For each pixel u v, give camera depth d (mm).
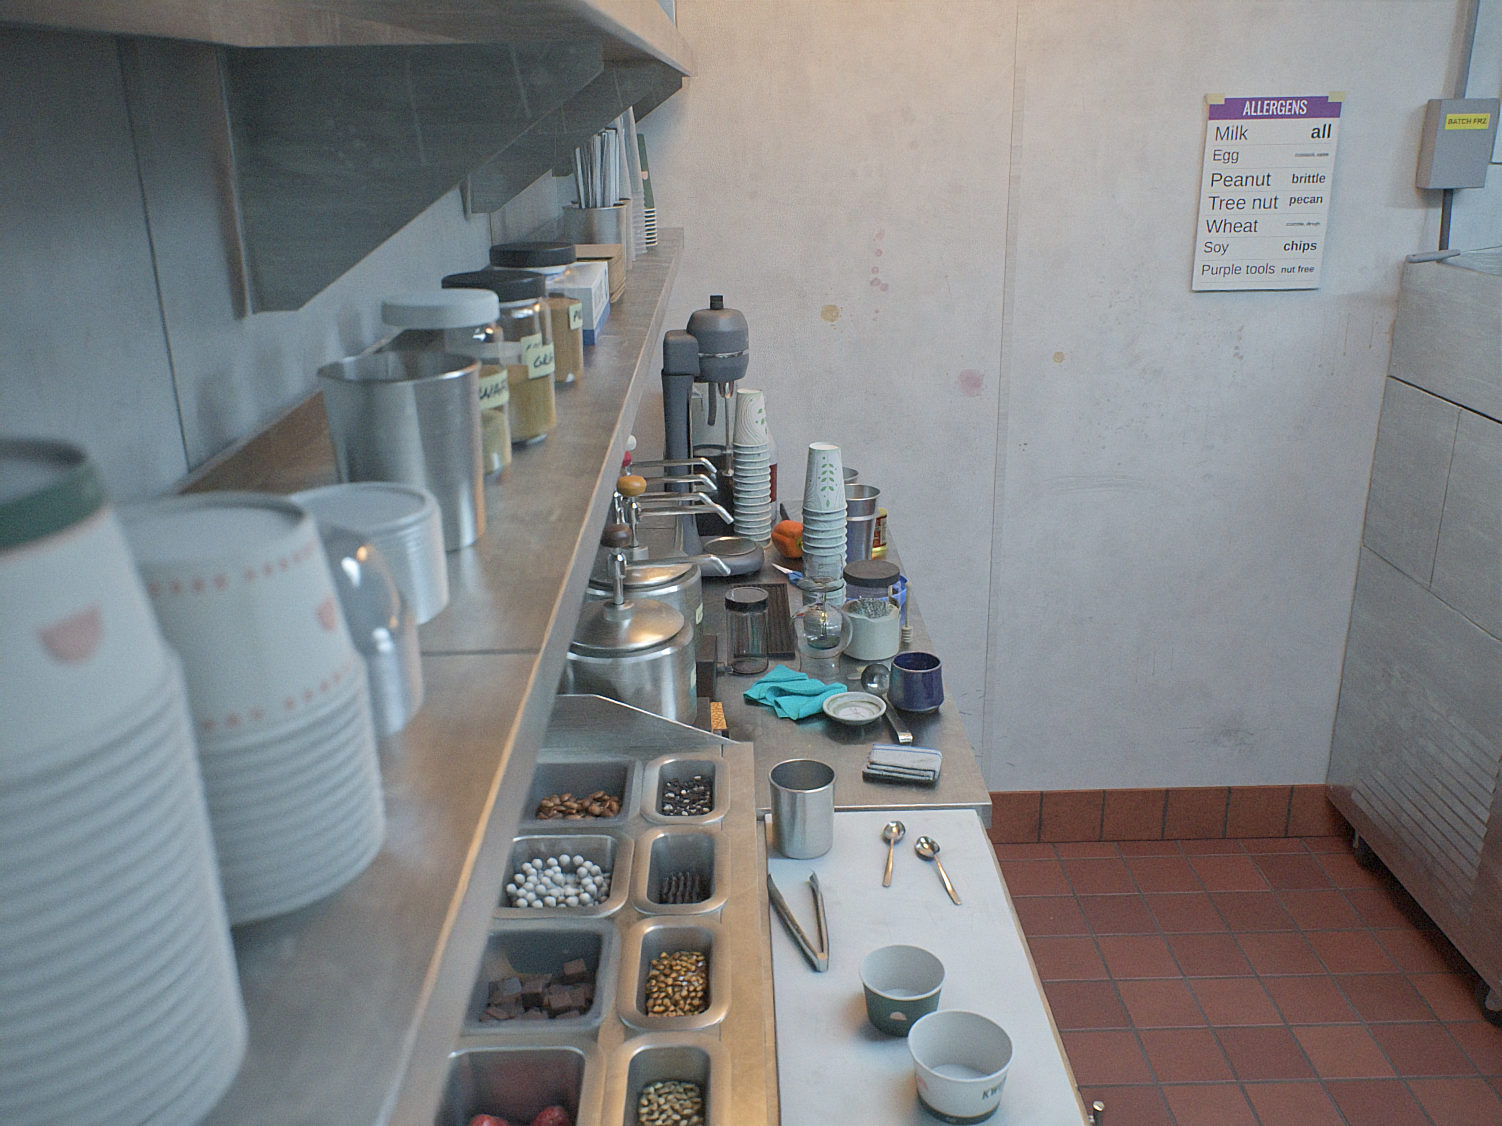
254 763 429
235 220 978
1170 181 2813
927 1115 1229
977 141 2779
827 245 2847
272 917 445
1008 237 2845
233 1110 360
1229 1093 2508
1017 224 2836
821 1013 1368
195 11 846
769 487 2910
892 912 1534
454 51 926
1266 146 2781
